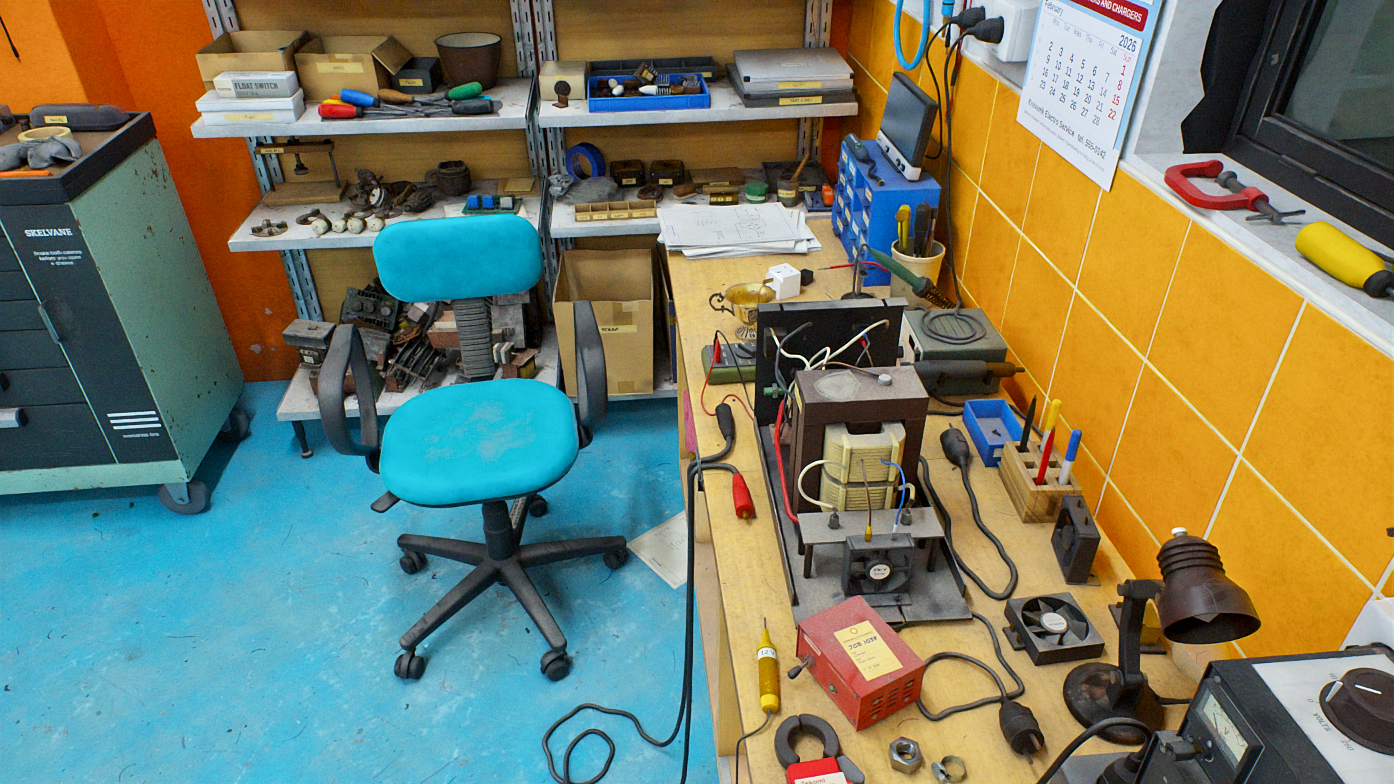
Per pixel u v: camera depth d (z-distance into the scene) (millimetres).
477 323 2070
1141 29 1169
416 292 1982
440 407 1994
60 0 2217
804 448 1154
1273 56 1119
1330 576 916
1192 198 1073
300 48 2294
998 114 1612
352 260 2792
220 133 2169
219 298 2854
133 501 2534
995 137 1629
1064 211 1395
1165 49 1145
